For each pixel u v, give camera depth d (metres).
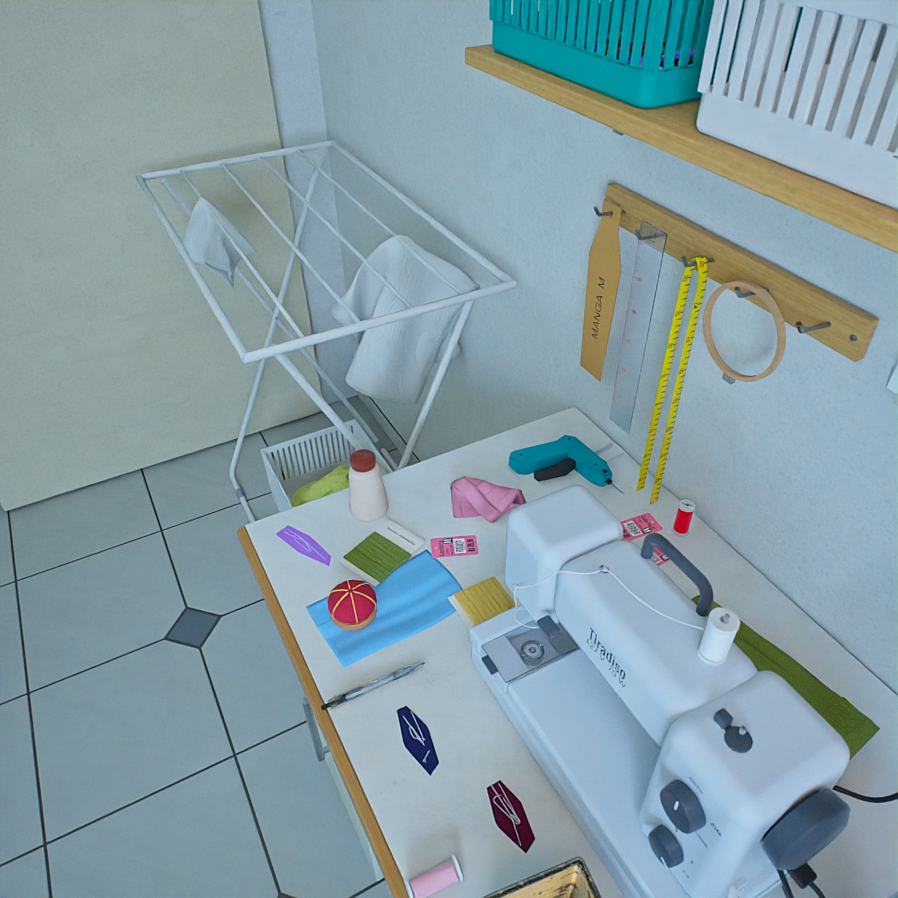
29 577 2.053
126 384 2.186
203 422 2.390
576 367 1.323
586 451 1.225
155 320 2.116
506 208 1.360
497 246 1.435
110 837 1.522
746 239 0.892
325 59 1.917
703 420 1.067
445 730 0.878
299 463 2.249
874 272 0.759
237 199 2.031
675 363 1.081
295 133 2.049
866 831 0.786
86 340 2.053
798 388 0.895
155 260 2.018
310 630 0.989
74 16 1.629
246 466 2.400
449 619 1.001
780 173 0.545
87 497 2.296
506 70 0.803
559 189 1.195
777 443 0.954
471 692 0.916
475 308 1.609
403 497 1.183
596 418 1.319
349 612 0.965
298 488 2.305
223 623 1.928
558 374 1.387
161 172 1.779
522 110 1.215
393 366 1.603
